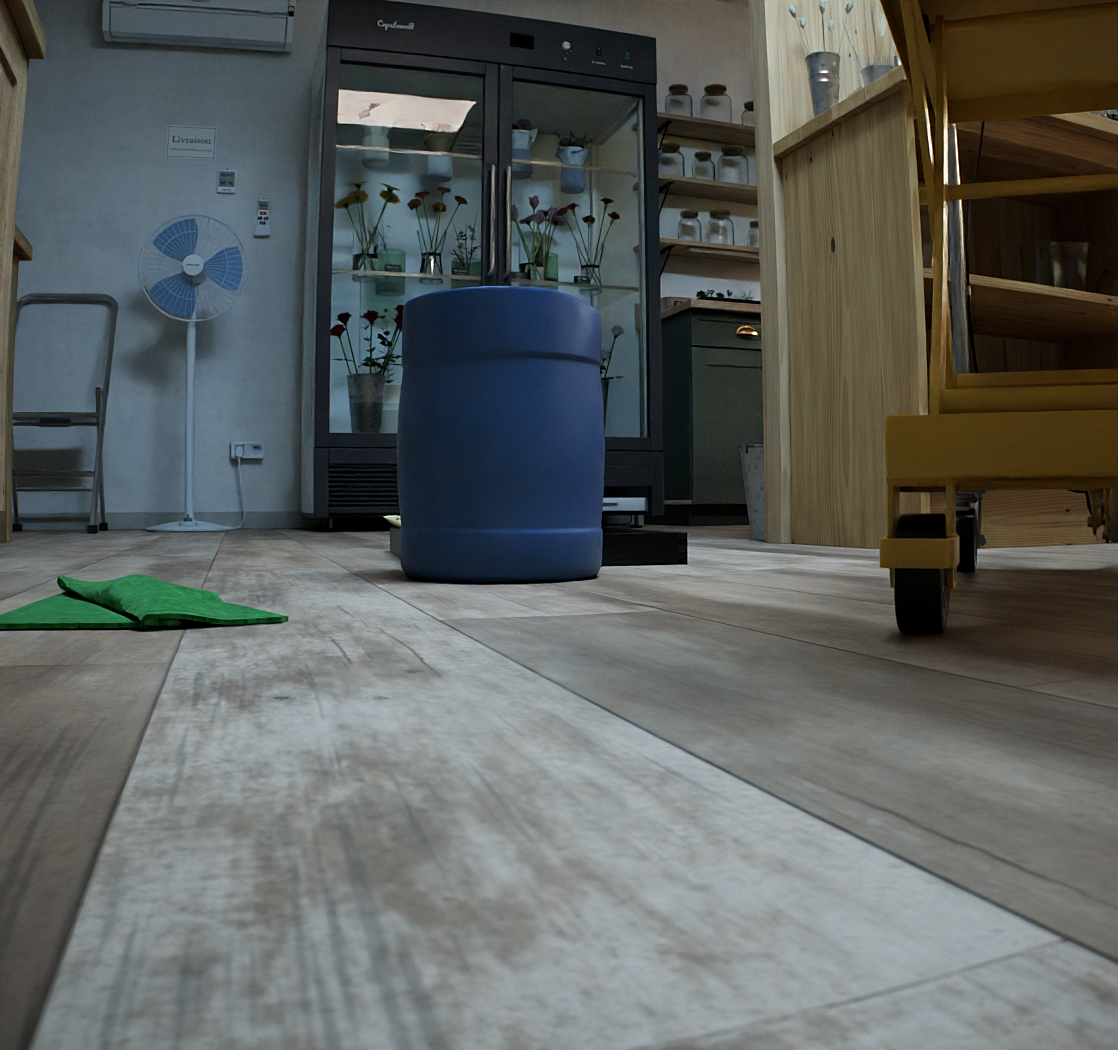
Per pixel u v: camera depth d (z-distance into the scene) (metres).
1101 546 1.872
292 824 0.271
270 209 4.051
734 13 4.801
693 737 0.381
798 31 2.280
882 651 0.592
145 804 0.282
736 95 4.793
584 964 0.186
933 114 1.267
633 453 3.762
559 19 4.487
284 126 4.069
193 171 3.942
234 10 3.820
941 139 0.848
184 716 0.409
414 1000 0.170
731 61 4.788
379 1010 0.165
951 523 0.643
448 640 0.667
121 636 0.659
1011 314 2.131
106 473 3.827
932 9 1.005
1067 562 1.397
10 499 2.434
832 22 2.211
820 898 0.216
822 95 2.134
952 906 0.206
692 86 4.712
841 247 2.017
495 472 1.139
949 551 0.620
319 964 0.183
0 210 1.436
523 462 1.144
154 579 0.931
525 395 1.147
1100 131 1.946
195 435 3.948
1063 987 0.164
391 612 0.841
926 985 0.170
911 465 0.649
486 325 1.145
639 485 3.769
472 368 1.147
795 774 0.324
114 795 0.289
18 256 2.437
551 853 0.251
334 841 0.258
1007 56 1.108
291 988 0.172
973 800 0.284
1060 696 0.432
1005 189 0.798
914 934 0.193
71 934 0.188
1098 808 0.267
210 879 0.225
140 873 0.226
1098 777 0.299
